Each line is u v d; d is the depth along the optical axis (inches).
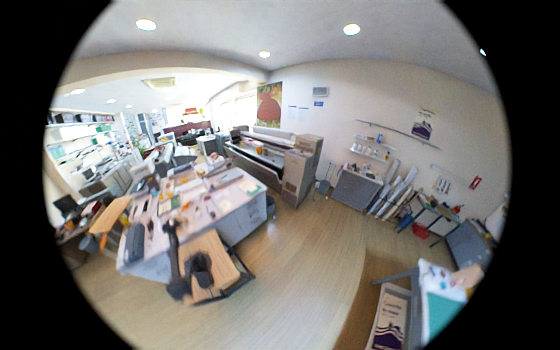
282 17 21.41
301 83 81.62
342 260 40.22
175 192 36.44
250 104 154.52
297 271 38.09
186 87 100.74
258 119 140.15
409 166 44.62
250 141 101.39
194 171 58.80
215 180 48.94
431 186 31.51
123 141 81.30
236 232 45.12
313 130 95.00
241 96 160.25
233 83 131.95
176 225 16.73
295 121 104.23
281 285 31.53
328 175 101.21
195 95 157.60
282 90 97.97
